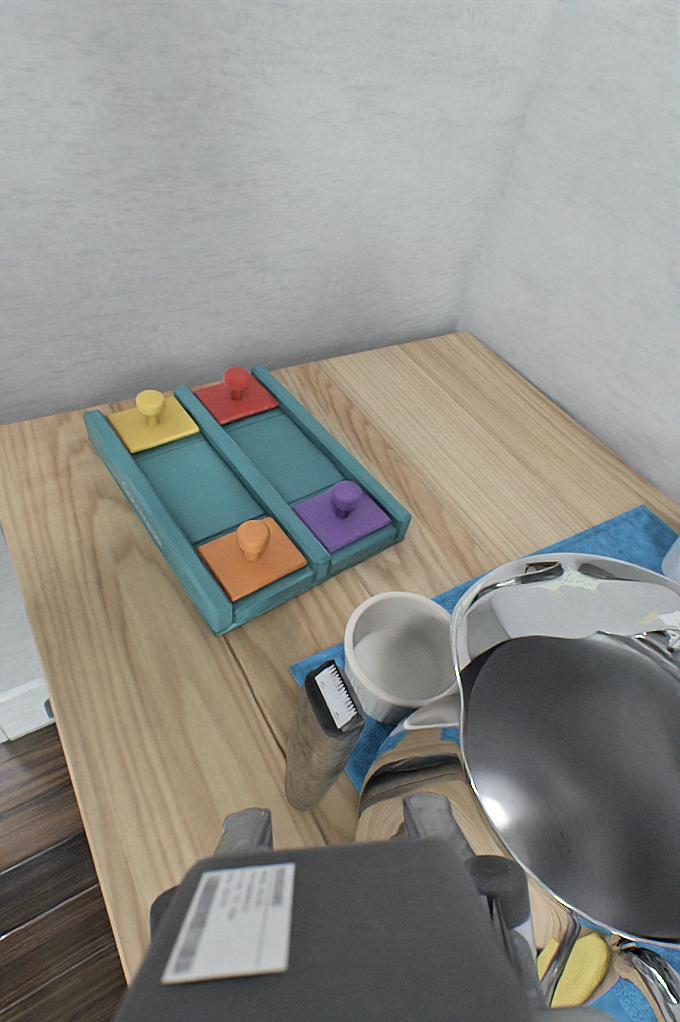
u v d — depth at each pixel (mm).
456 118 614
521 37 588
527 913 115
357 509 511
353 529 494
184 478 516
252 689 419
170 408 567
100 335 581
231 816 160
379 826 263
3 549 713
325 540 482
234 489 515
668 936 174
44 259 506
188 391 581
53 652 414
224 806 362
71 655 414
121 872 331
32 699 947
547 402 729
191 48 453
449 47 557
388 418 658
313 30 487
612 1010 318
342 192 607
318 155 566
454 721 234
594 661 252
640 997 324
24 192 463
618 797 301
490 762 357
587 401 699
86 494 518
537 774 347
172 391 635
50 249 502
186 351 647
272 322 679
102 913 856
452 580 512
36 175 459
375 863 60
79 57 422
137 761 373
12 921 835
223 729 395
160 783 366
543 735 338
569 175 635
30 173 456
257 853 65
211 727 394
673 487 636
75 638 423
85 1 403
